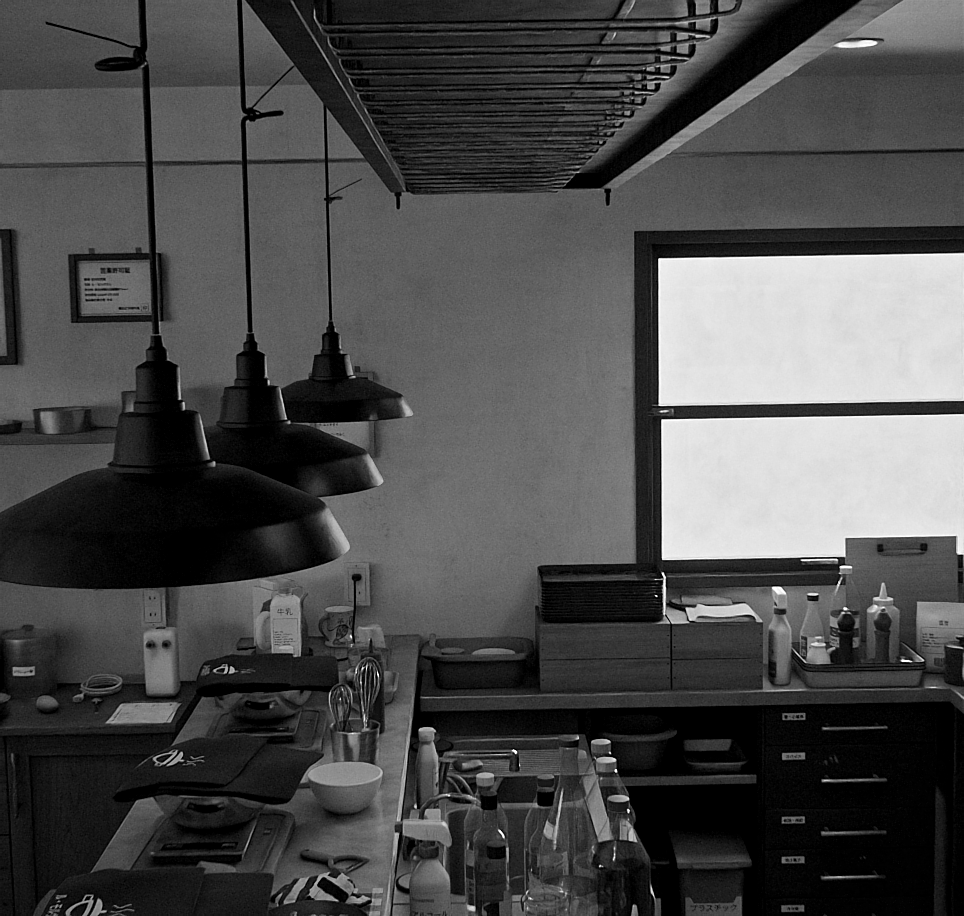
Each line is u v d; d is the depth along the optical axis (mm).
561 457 4273
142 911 2073
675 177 4191
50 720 3949
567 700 4042
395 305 4223
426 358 4240
